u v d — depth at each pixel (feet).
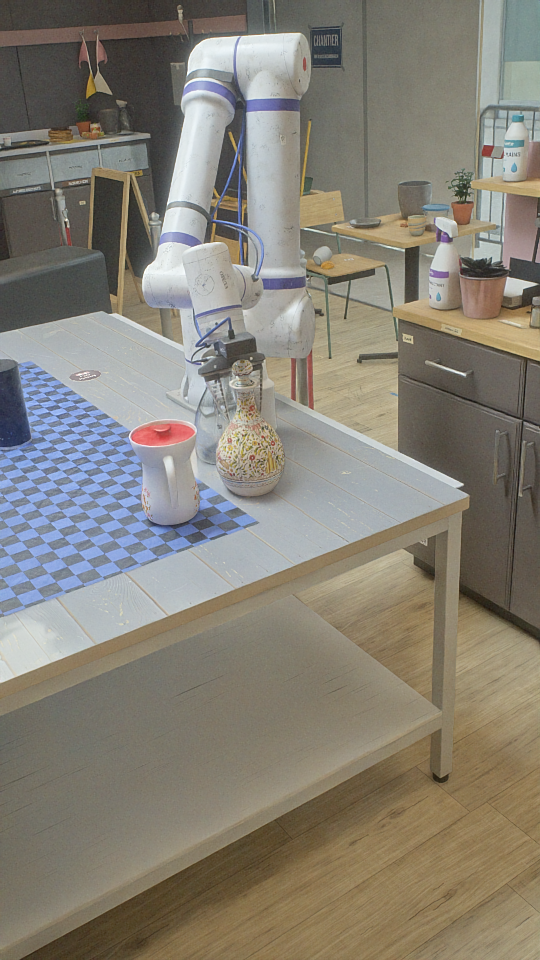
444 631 6.717
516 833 6.910
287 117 7.052
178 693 7.417
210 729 7.014
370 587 10.013
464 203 14.999
